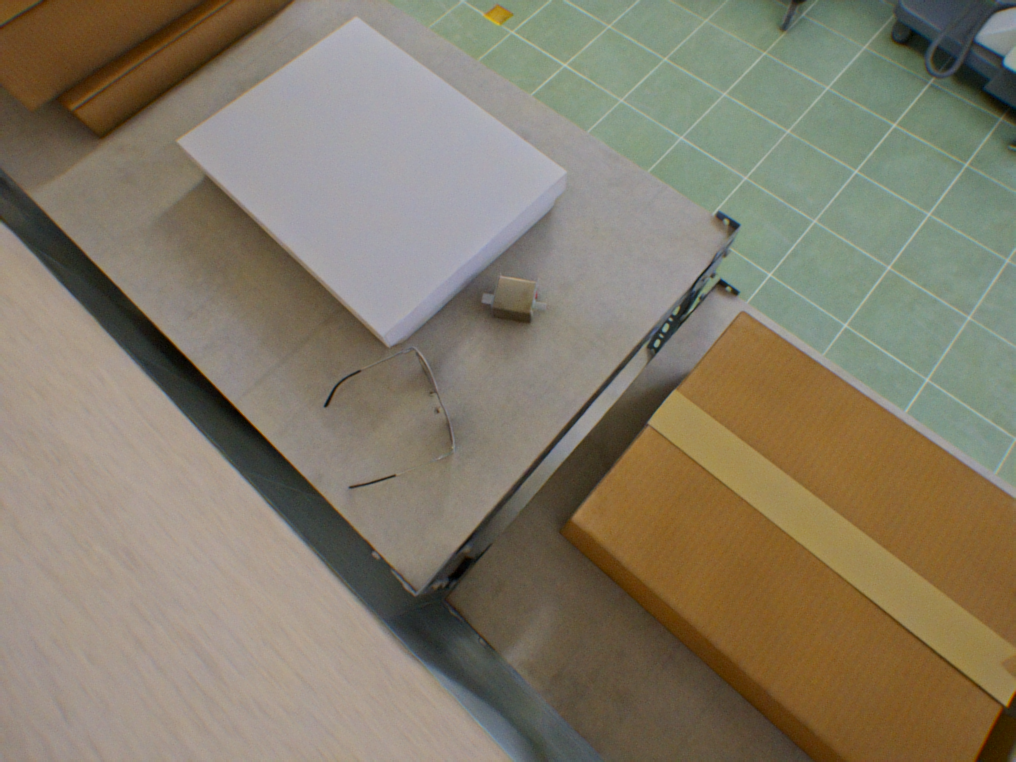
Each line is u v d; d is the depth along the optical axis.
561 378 0.656
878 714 0.462
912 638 0.481
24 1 0.679
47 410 0.388
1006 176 2.726
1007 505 0.519
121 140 0.798
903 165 2.761
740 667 0.476
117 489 0.371
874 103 2.905
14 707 0.182
